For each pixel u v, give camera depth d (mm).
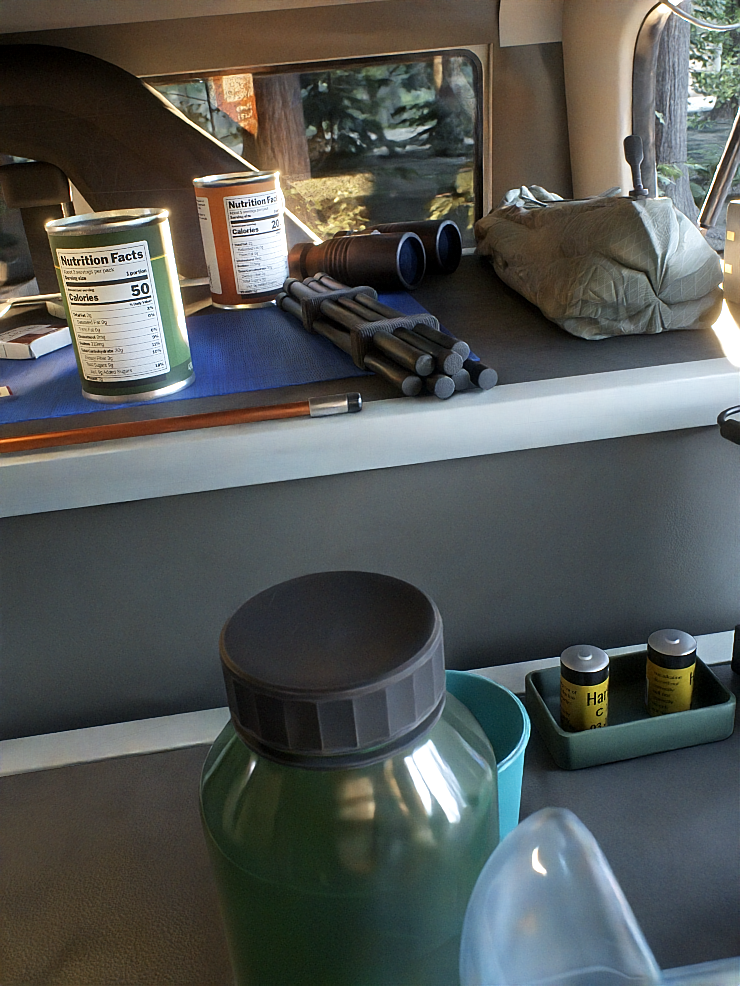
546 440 528
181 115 973
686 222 604
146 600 550
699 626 612
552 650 604
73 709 574
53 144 948
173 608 554
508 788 378
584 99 1066
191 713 568
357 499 541
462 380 532
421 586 571
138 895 442
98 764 534
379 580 270
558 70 1083
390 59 1069
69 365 675
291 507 538
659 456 556
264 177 766
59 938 423
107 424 544
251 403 557
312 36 1024
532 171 1140
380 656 235
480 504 553
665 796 472
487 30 1047
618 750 492
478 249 908
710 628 614
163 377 578
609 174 1072
